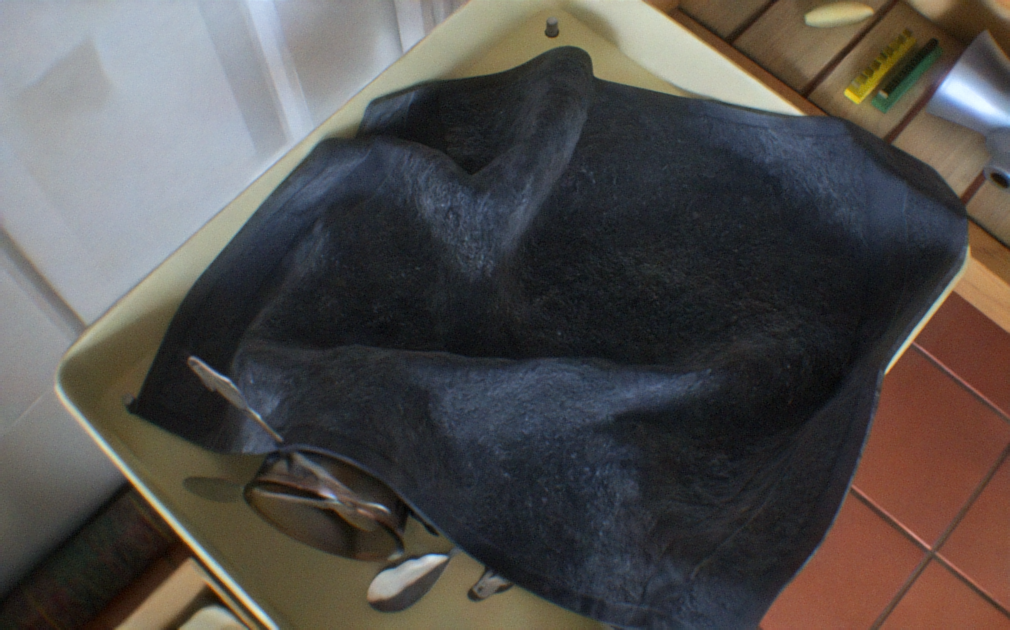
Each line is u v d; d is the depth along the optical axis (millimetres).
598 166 721
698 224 720
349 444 570
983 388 1087
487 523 618
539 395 634
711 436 642
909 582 1001
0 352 747
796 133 701
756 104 721
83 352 623
